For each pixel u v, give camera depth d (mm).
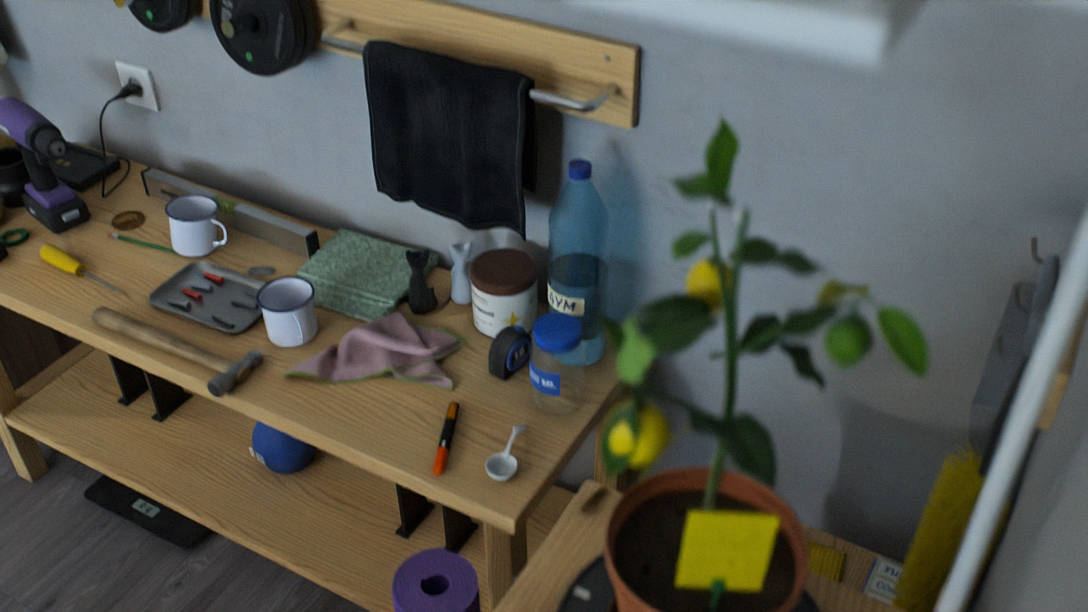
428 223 1811
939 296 1391
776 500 961
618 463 751
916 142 1288
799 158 1381
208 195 1920
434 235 1821
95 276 1817
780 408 1643
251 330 1700
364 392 1585
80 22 1984
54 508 2219
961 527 1136
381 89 1534
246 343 1676
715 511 974
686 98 1416
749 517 818
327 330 1698
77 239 1904
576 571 1109
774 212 1447
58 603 2035
